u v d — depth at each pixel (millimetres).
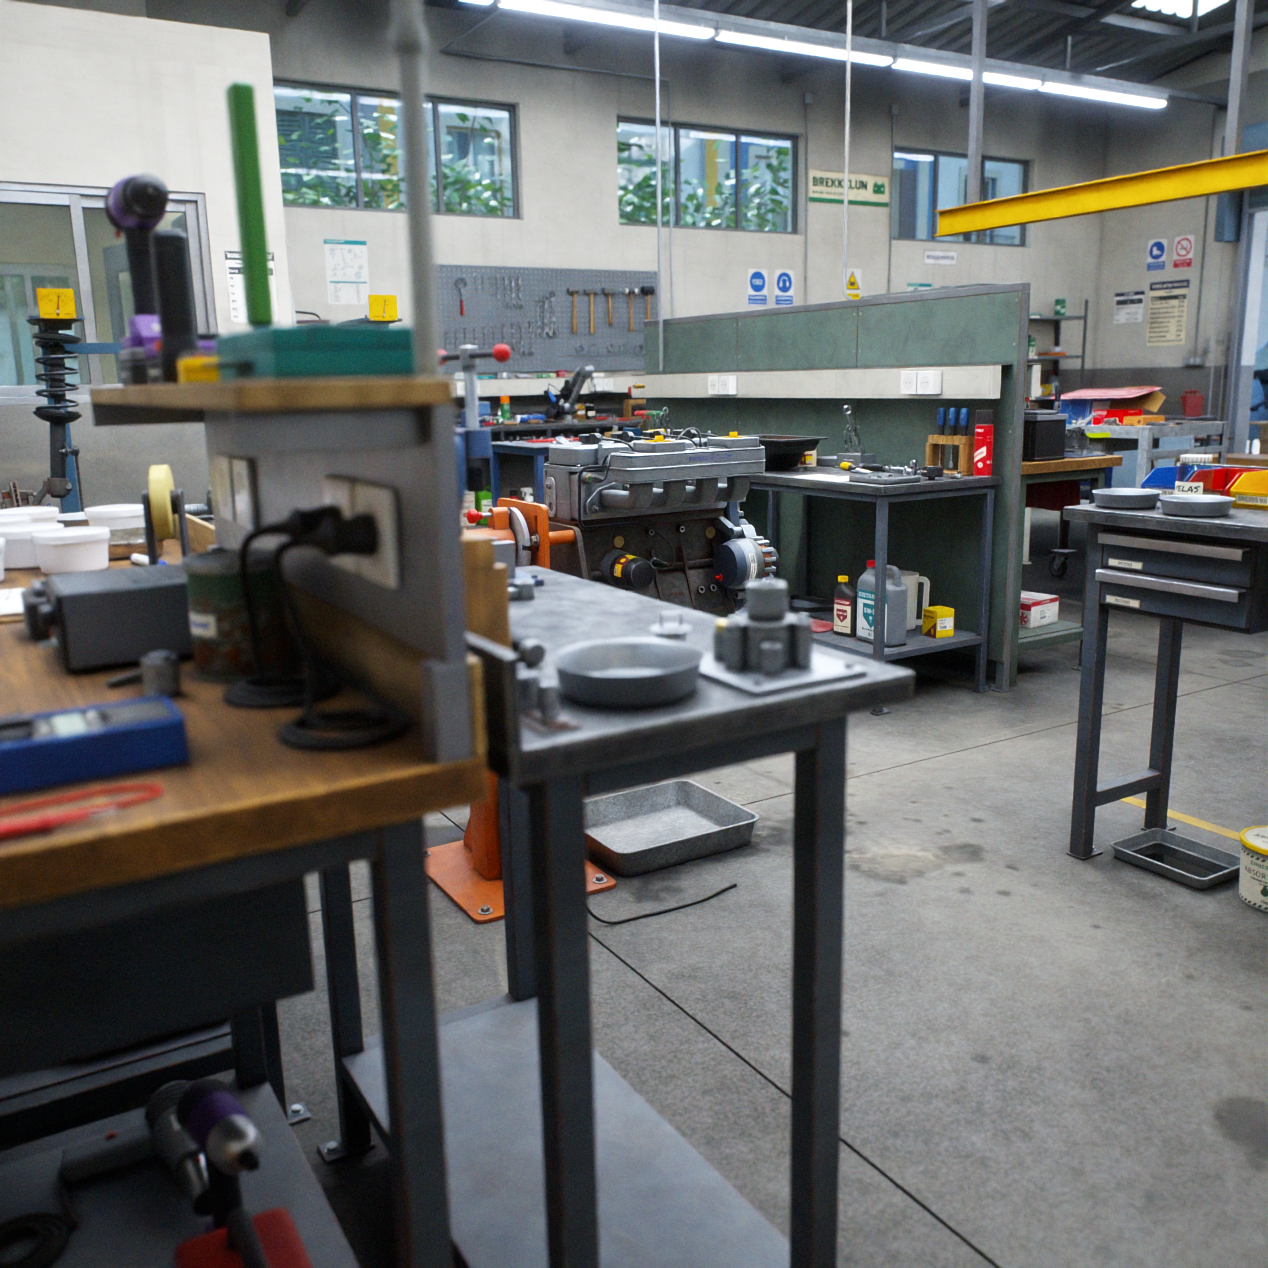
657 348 6127
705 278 9314
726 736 1058
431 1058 993
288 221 7607
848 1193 1725
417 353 865
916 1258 1596
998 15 9188
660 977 2360
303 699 1095
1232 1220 1653
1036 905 2640
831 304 4918
